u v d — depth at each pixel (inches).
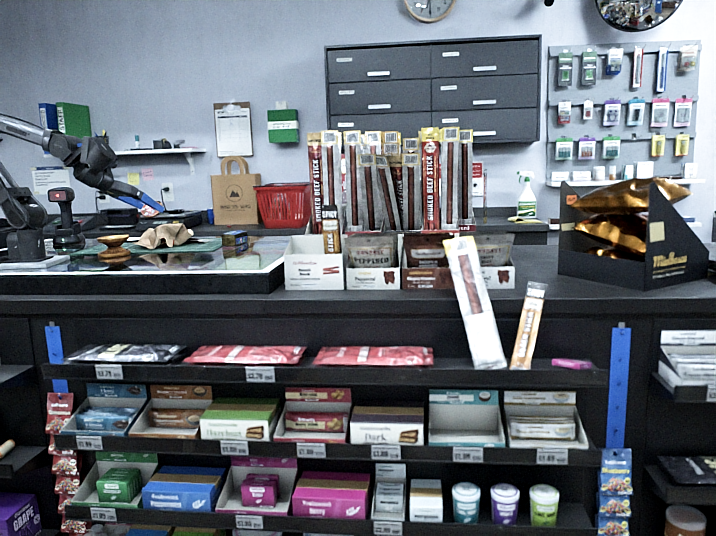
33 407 55.59
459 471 51.68
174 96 136.65
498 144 130.20
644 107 124.70
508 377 44.33
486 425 50.34
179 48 134.35
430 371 44.96
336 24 129.30
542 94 127.09
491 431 50.06
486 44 119.24
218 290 53.01
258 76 133.49
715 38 120.87
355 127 125.56
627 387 48.61
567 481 50.67
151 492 50.51
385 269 52.32
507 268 51.03
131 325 52.68
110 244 64.28
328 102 125.09
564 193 55.47
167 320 52.17
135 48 135.54
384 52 121.88
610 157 125.27
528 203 126.20
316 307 49.83
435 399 50.41
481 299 47.21
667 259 49.36
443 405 50.45
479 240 49.03
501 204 132.66
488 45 119.23
